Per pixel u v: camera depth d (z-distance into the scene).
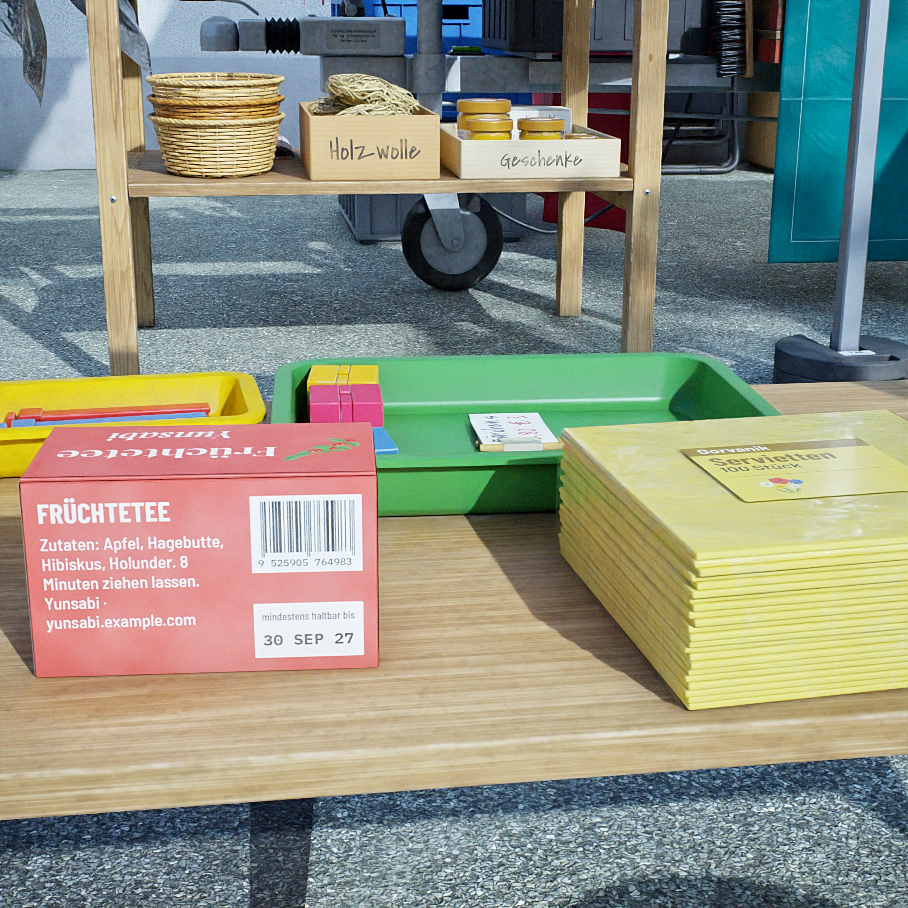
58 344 2.391
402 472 0.699
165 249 3.312
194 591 0.537
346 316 2.619
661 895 0.924
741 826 1.002
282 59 4.849
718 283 2.953
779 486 0.567
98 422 0.816
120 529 0.527
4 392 0.837
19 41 4.719
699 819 1.011
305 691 0.533
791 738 0.516
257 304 2.718
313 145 2.037
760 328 2.545
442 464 0.691
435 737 0.501
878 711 0.521
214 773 0.486
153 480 0.524
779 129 2.543
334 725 0.508
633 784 1.055
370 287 2.887
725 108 4.804
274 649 0.546
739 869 0.952
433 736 0.501
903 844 0.982
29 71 4.741
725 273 3.064
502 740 0.500
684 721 0.513
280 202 4.100
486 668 0.553
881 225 2.623
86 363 2.267
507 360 0.887
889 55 2.533
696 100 4.775
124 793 0.483
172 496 0.525
